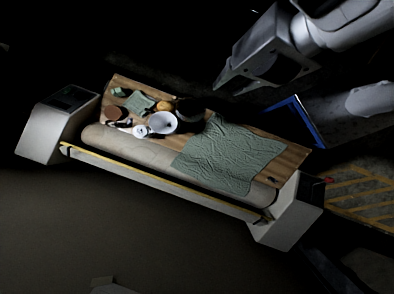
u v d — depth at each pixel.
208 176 0.613
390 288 1.761
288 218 0.572
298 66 0.187
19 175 0.545
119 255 0.391
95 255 0.368
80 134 0.633
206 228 0.658
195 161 0.628
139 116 0.611
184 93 1.480
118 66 1.459
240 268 0.503
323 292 0.539
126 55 1.440
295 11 1.335
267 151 0.626
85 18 1.400
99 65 1.463
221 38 1.390
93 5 1.380
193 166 0.614
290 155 0.627
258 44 0.160
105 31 1.412
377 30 0.119
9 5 1.282
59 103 0.548
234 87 1.455
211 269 0.455
